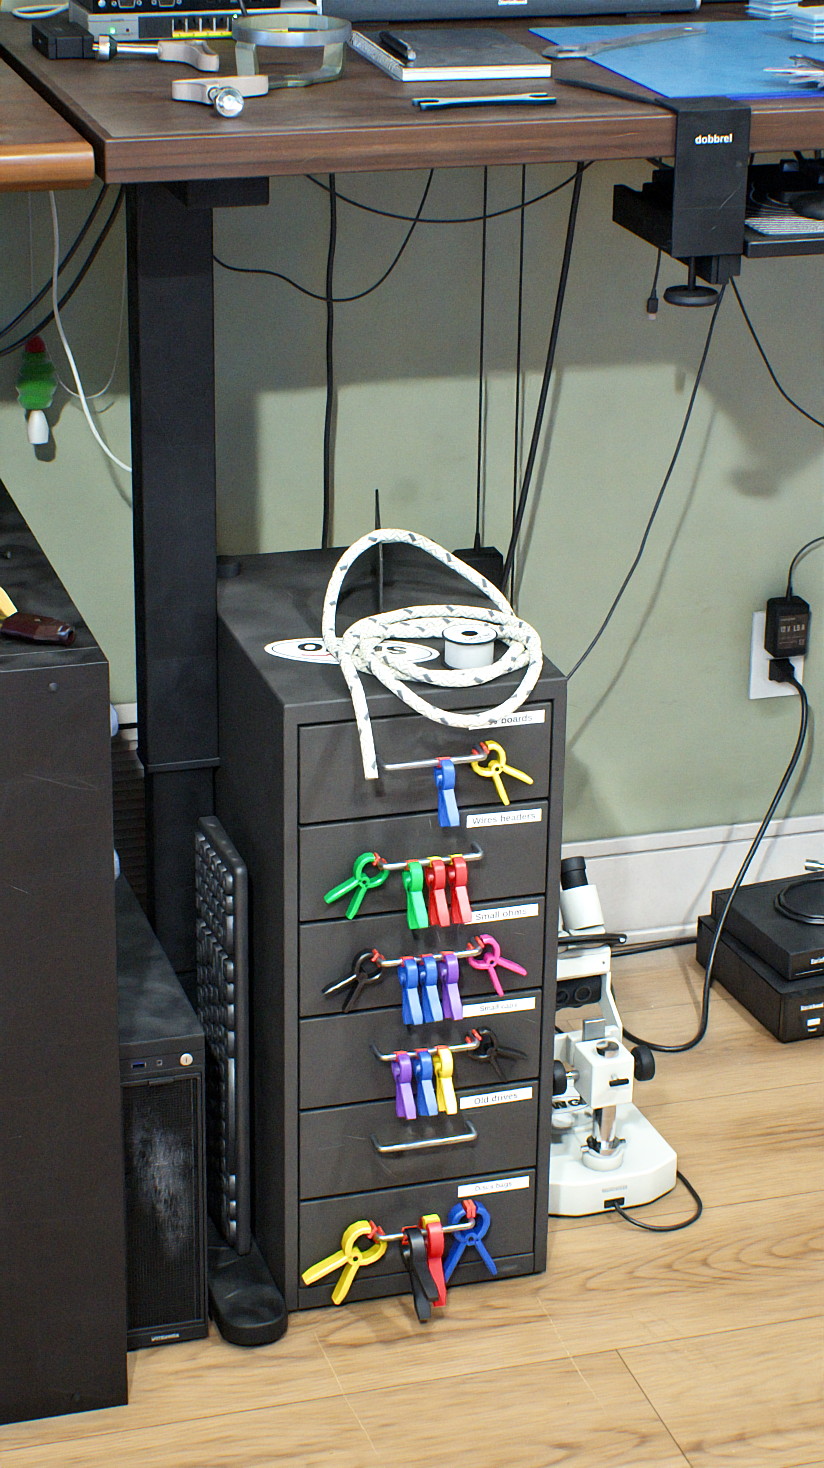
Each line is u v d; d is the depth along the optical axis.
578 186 3.309
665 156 2.636
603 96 2.702
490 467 3.528
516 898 2.912
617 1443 2.820
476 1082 2.973
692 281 2.714
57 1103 2.722
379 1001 2.905
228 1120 3.004
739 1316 3.022
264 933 2.926
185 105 2.633
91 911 2.660
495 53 2.827
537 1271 3.081
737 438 3.610
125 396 3.363
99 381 3.348
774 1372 2.932
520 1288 3.064
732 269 2.697
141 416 2.883
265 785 2.859
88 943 2.671
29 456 3.356
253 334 3.381
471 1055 2.940
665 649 3.688
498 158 2.591
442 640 2.922
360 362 3.431
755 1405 2.880
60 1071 2.710
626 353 3.525
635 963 3.757
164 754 3.022
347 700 2.775
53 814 2.614
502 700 2.823
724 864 3.812
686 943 3.806
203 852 2.972
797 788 3.820
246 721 2.910
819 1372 2.933
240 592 3.044
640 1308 3.033
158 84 2.728
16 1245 2.764
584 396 3.530
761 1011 3.600
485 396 3.492
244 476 3.441
